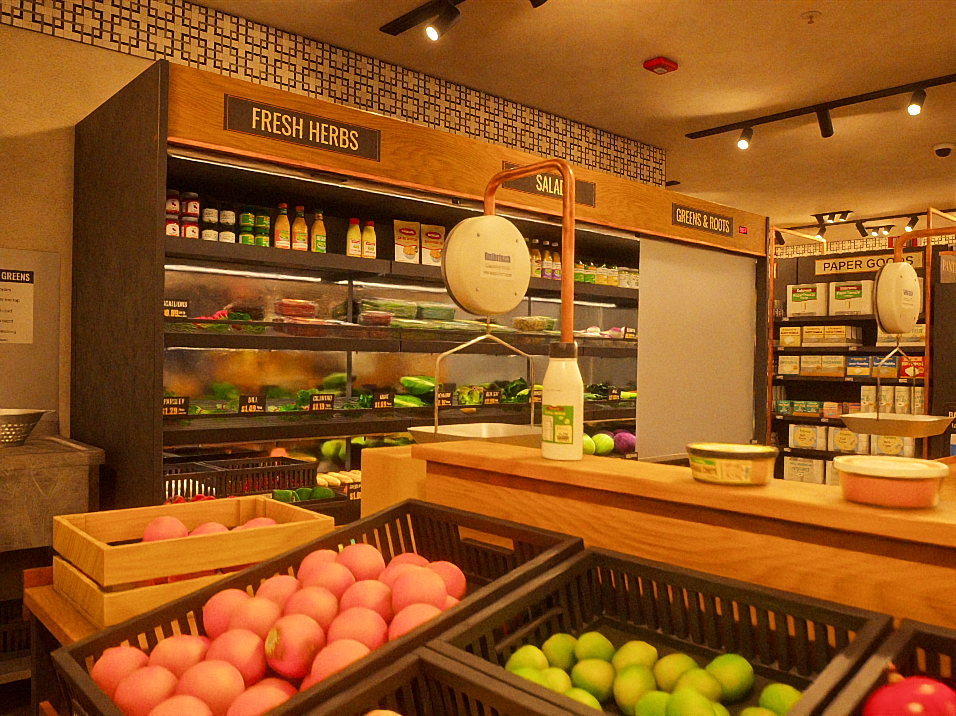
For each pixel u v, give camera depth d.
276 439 3.119
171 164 2.793
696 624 0.964
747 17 3.493
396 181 3.021
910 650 0.751
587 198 3.764
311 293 3.745
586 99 4.657
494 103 4.623
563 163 1.814
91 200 2.939
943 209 7.648
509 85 4.441
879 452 6.301
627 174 5.459
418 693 0.880
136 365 2.543
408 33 3.742
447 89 4.387
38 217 3.050
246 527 1.412
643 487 1.051
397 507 1.356
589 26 3.631
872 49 3.807
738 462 0.982
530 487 1.236
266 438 3.059
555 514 1.196
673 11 3.453
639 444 4.166
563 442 1.236
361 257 3.523
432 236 3.851
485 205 2.006
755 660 0.915
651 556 1.064
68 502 2.571
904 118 4.862
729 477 0.989
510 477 1.270
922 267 6.400
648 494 1.045
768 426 6.939
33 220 3.038
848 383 6.865
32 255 3.035
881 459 0.928
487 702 0.795
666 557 1.046
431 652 0.877
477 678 0.810
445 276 1.959
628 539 1.094
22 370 3.019
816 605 0.835
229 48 3.543
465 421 3.728
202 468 3.172
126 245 2.628
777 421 7.359
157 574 1.221
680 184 6.838
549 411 1.251
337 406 3.659
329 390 3.818
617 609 1.107
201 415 2.872
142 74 2.532
